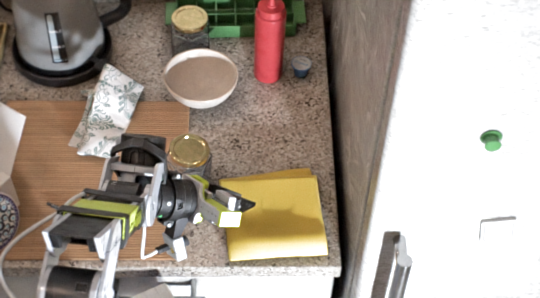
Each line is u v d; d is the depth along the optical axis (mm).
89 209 1103
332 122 1877
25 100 1716
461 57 1070
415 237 1356
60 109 1705
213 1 1863
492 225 1322
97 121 1661
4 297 1656
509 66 1083
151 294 1483
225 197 1364
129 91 1706
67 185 1603
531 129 1172
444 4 1006
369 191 1332
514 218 1317
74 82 1739
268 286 1646
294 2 1861
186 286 1640
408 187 1261
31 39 1682
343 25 1682
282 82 1769
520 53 1067
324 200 1606
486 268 1425
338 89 1764
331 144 1682
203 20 1723
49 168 1624
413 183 1254
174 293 1657
